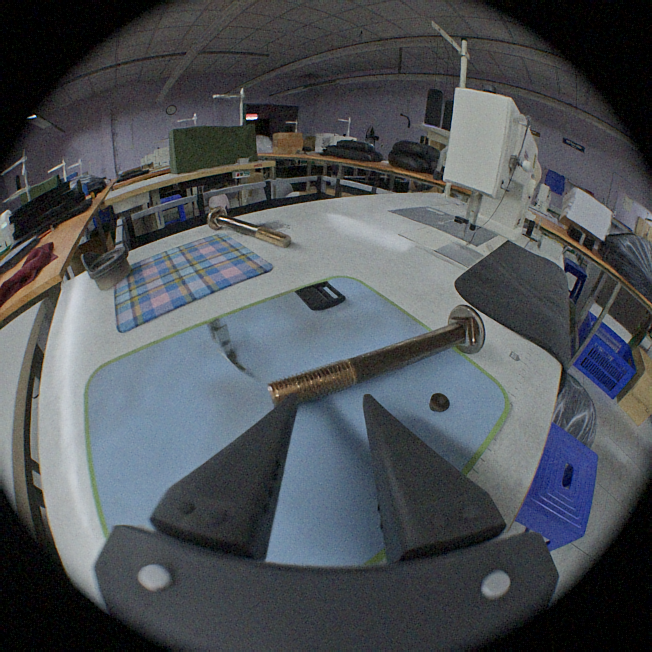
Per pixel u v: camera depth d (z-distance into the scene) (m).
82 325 0.194
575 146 2.135
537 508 0.290
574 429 0.531
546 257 0.464
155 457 0.113
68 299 0.230
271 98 5.587
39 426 0.099
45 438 0.095
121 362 0.163
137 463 0.107
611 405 0.886
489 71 2.404
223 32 1.932
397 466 0.067
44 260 0.327
